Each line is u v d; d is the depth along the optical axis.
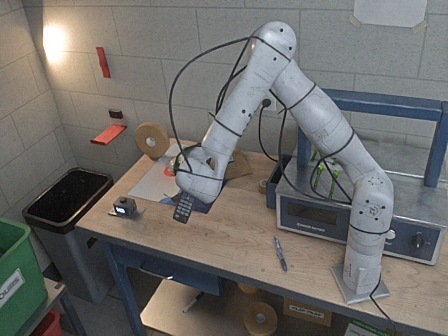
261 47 0.765
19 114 1.896
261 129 1.629
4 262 1.359
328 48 1.335
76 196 2.195
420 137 1.368
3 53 1.760
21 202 1.989
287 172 1.243
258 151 1.699
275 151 1.661
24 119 1.928
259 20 1.383
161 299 1.913
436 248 1.056
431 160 1.073
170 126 1.836
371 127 1.425
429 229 1.030
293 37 0.774
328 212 1.139
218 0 1.406
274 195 1.298
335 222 1.149
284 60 0.778
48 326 1.756
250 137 1.675
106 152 2.139
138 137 1.669
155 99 1.784
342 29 1.283
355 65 1.328
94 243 2.015
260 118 1.463
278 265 1.165
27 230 1.446
